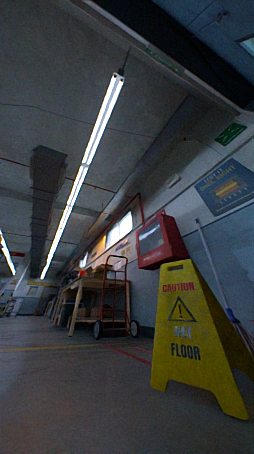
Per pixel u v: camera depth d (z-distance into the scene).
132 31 1.048
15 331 1.945
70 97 2.090
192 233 1.599
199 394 0.492
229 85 1.244
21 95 2.078
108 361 0.810
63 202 4.099
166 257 1.507
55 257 8.085
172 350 0.573
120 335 1.637
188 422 0.365
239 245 1.143
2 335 1.612
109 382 0.567
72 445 0.297
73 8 1.268
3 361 0.784
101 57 1.758
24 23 1.558
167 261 1.612
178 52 1.090
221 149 1.680
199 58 1.114
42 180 2.655
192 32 0.991
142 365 0.756
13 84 1.979
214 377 0.456
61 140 2.617
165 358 0.567
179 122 1.985
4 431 0.329
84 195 3.842
